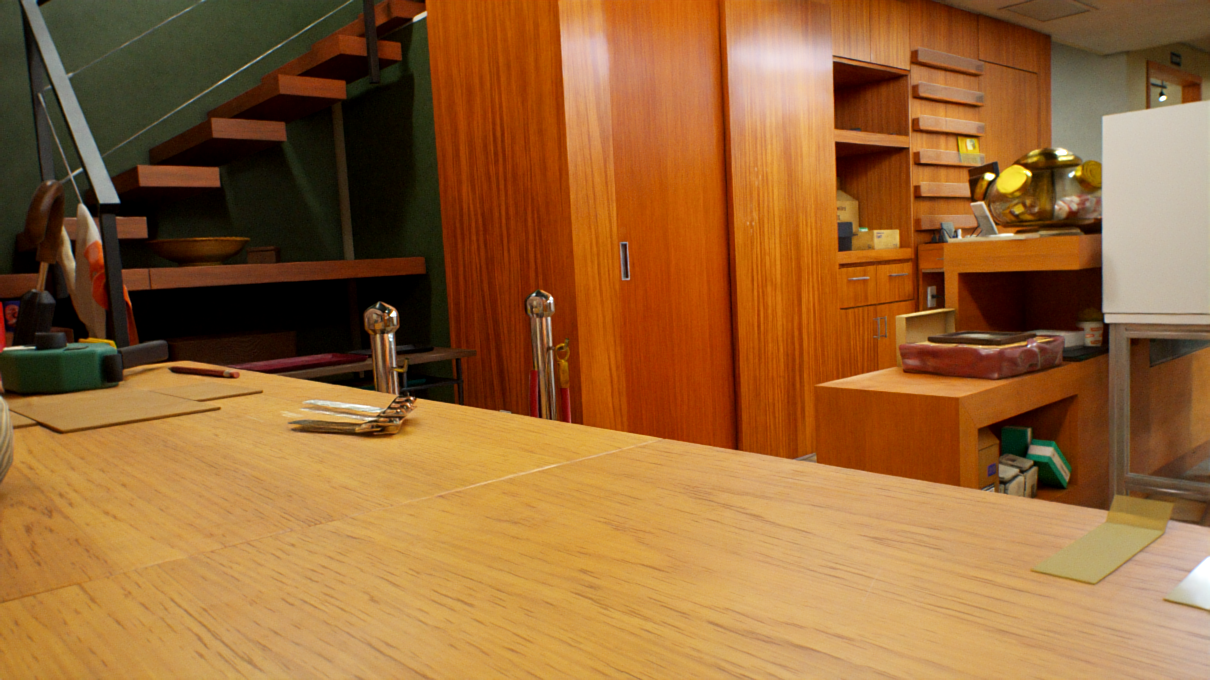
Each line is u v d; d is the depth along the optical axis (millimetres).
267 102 3688
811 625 232
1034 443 2736
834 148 4287
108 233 2400
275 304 4468
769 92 3940
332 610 261
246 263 4365
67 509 400
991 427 2998
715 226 3797
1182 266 2601
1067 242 2763
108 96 3937
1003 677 199
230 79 4282
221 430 592
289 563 306
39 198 1185
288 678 218
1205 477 3520
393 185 4210
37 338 890
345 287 4714
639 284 3511
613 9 3365
